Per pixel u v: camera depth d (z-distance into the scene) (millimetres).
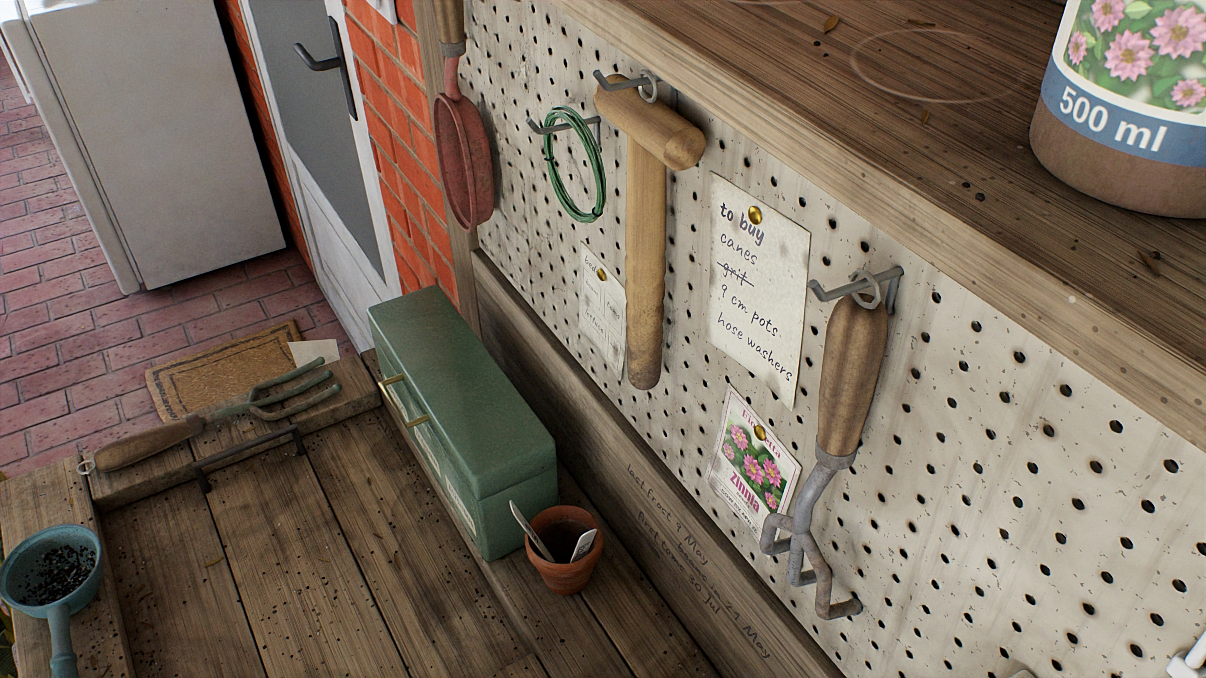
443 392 939
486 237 1038
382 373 1095
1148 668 415
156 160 2484
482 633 917
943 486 495
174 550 999
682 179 620
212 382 2433
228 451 1044
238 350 2519
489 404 925
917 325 469
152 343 2564
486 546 924
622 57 633
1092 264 241
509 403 926
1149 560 394
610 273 775
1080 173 260
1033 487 438
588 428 930
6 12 2178
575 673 851
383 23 1229
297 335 2562
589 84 689
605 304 807
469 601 944
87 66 2272
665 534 847
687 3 376
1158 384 220
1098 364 233
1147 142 243
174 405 2364
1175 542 379
